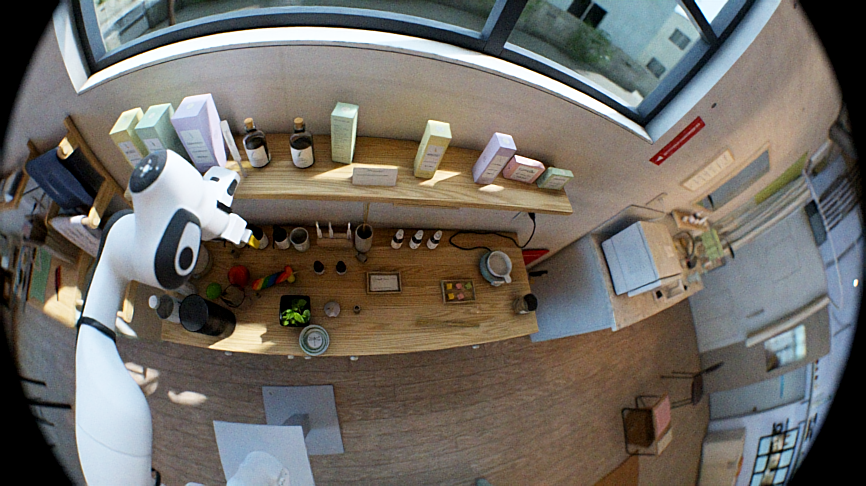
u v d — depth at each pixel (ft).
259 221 2.653
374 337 2.559
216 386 3.491
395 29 1.270
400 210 2.842
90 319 0.365
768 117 1.141
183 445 2.509
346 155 1.563
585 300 4.156
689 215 3.955
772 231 4.480
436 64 1.329
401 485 3.656
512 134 1.925
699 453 5.115
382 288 2.792
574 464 4.520
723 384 5.744
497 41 1.384
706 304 7.986
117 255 0.559
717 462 3.685
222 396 3.449
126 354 2.735
